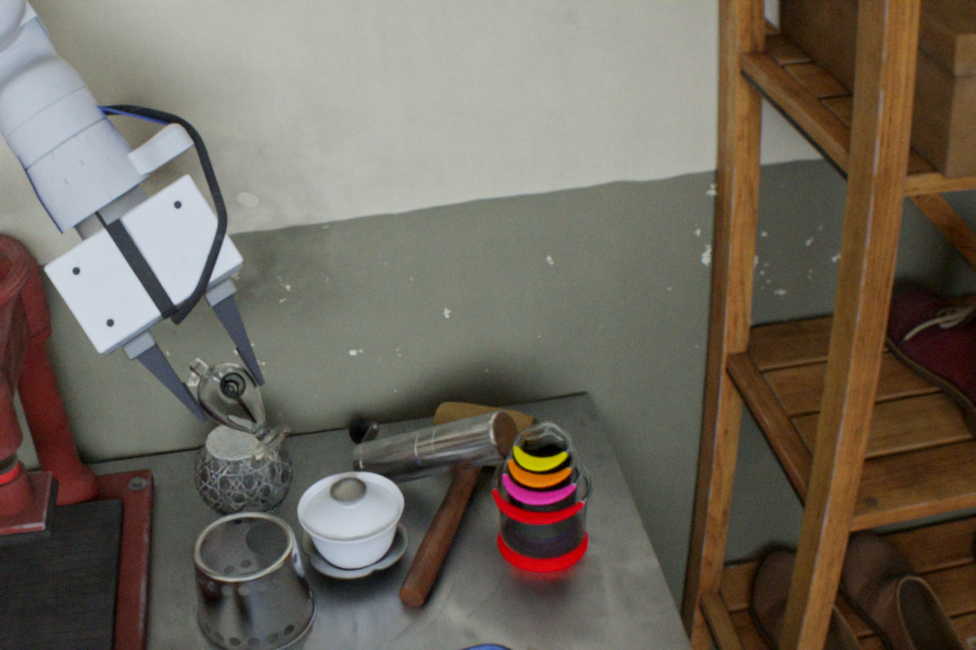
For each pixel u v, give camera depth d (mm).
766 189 1196
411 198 1211
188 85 1145
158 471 1353
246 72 1137
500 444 1129
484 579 1129
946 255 1234
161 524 1279
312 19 1106
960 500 1001
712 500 1359
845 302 905
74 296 866
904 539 1434
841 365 930
